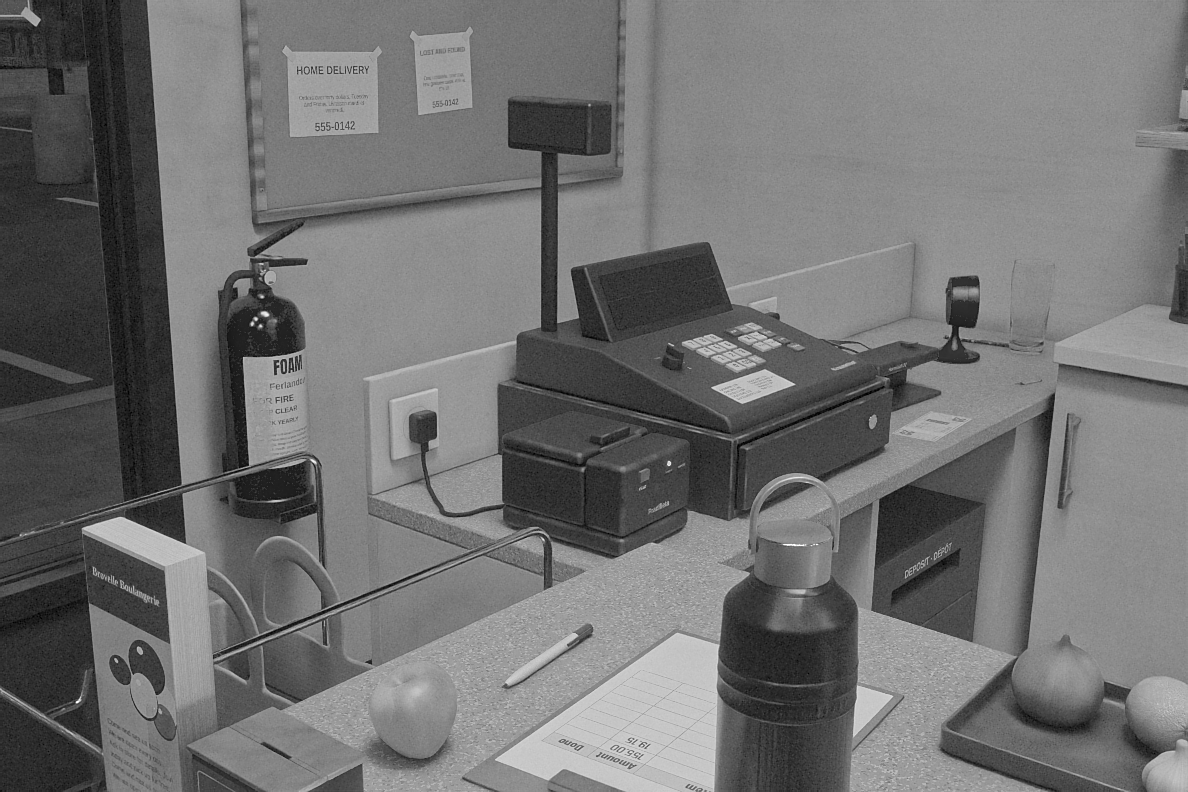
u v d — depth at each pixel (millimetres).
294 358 2380
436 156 2763
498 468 1949
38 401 5099
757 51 3073
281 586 2675
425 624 1817
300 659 1483
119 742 989
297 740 930
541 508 1681
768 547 784
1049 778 1043
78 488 4198
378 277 2720
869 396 1975
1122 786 1046
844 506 1853
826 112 2993
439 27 2705
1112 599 2353
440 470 1923
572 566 1620
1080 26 2609
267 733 938
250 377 2354
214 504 2515
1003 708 1161
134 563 923
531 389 1942
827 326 2688
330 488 2726
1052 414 2449
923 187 2883
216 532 2531
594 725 1127
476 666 1233
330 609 1241
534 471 1675
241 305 2351
